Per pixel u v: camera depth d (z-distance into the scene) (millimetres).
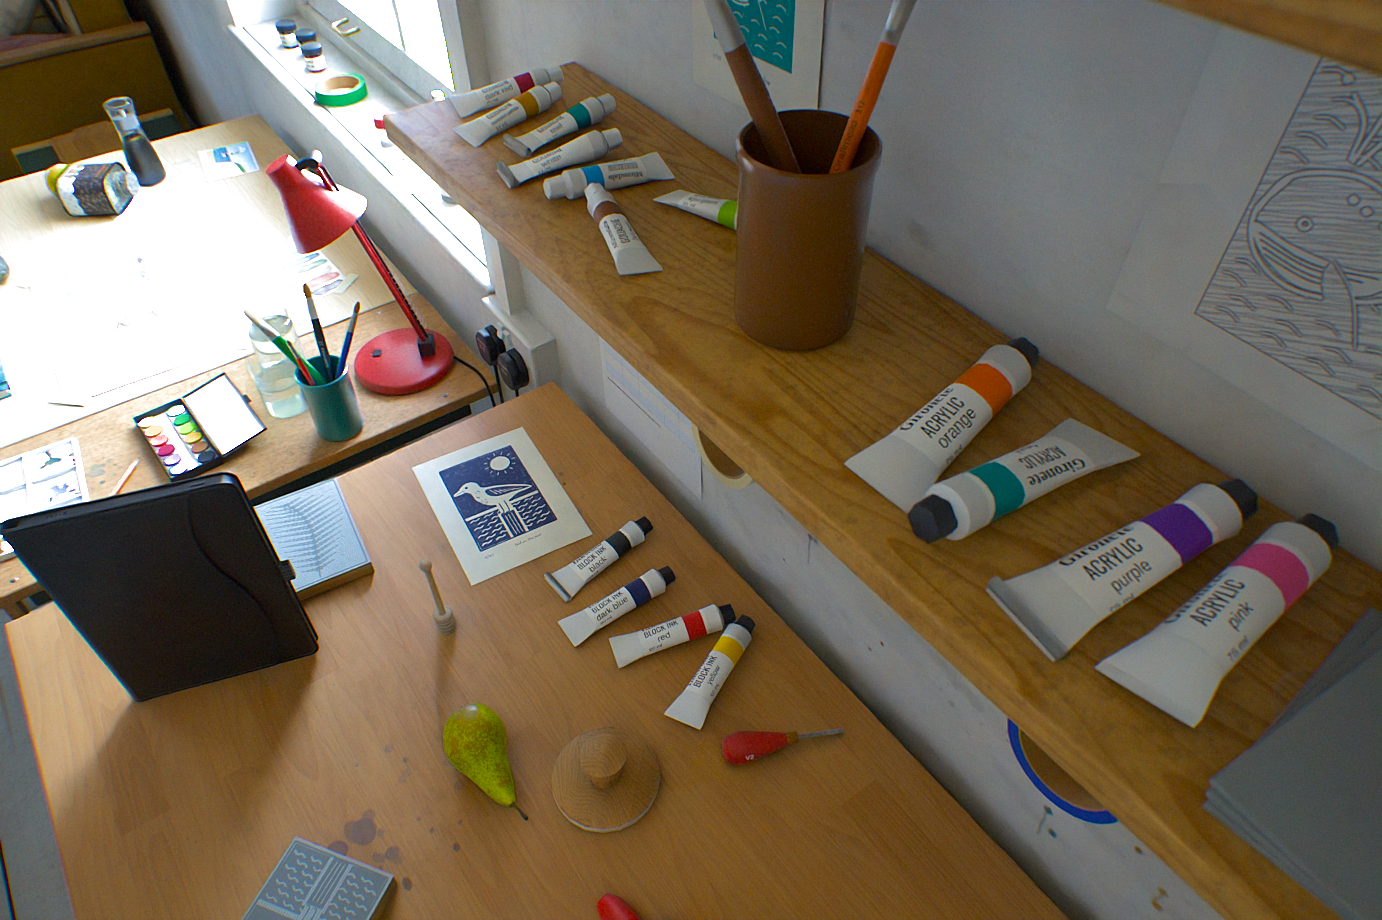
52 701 935
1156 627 436
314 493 1107
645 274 645
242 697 936
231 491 794
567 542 1072
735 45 504
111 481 1345
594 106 790
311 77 1865
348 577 1031
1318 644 429
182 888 805
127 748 898
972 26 522
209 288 1679
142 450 1389
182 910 793
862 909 787
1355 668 409
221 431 1394
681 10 734
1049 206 531
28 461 1371
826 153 562
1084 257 526
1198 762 389
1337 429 448
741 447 529
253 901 780
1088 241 519
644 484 1137
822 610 969
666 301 622
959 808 848
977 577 458
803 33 631
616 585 1029
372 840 833
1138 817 381
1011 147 535
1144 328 511
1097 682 416
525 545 1070
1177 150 455
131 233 1817
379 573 1045
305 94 1809
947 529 454
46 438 1410
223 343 1567
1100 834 741
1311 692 405
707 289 632
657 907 790
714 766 879
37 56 2815
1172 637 412
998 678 420
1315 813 364
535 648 973
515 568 1048
